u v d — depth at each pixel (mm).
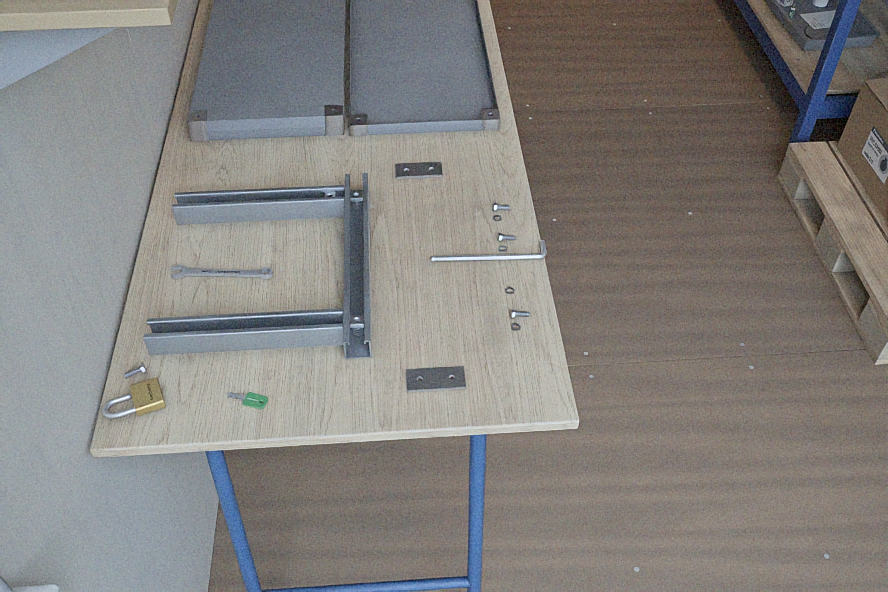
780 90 3240
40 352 1099
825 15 3125
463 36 1974
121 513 1371
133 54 1564
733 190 2844
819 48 2966
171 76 1826
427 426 1246
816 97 2770
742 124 3093
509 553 1970
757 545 1984
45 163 1146
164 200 1585
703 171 2911
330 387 1294
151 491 1535
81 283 1252
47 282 1132
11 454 1004
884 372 2328
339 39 1872
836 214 2547
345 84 1843
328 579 1927
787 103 3183
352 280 1443
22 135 1079
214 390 1290
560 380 1304
